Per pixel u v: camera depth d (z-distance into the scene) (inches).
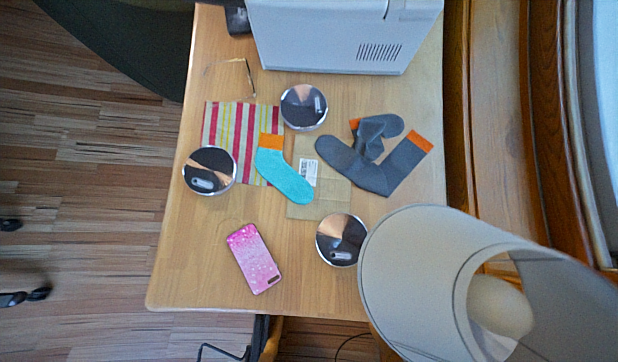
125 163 55.71
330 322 48.80
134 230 52.73
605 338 10.56
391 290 12.53
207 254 23.24
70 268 51.43
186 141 25.57
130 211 53.55
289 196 23.97
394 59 24.50
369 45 22.91
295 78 27.01
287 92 25.72
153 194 54.26
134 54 40.26
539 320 13.96
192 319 49.17
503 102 24.96
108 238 52.47
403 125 25.62
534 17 26.18
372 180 24.33
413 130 25.56
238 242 23.04
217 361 47.74
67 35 61.80
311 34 22.04
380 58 24.42
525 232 22.46
